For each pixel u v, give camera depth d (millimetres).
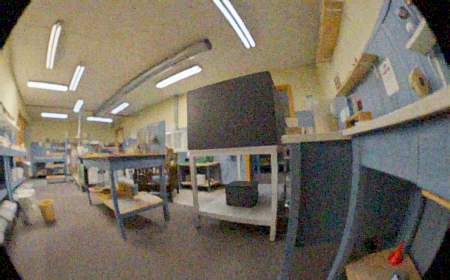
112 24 1066
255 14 1306
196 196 1490
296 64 2448
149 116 4624
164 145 1671
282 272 482
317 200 502
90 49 1318
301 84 2511
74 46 1062
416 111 63
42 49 610
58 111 2950
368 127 229
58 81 1599
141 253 924
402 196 278
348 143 446
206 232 1388
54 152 3469
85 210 1513
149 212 1864
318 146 508
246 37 1736
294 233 478
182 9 1175
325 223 476
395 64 291
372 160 253
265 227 1401
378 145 220
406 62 189
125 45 1569
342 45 894
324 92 2168
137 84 2533
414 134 87
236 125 1256
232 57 2342
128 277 602
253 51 2148
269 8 1173
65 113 3343
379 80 512
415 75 133
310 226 507
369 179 391
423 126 60
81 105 3060
